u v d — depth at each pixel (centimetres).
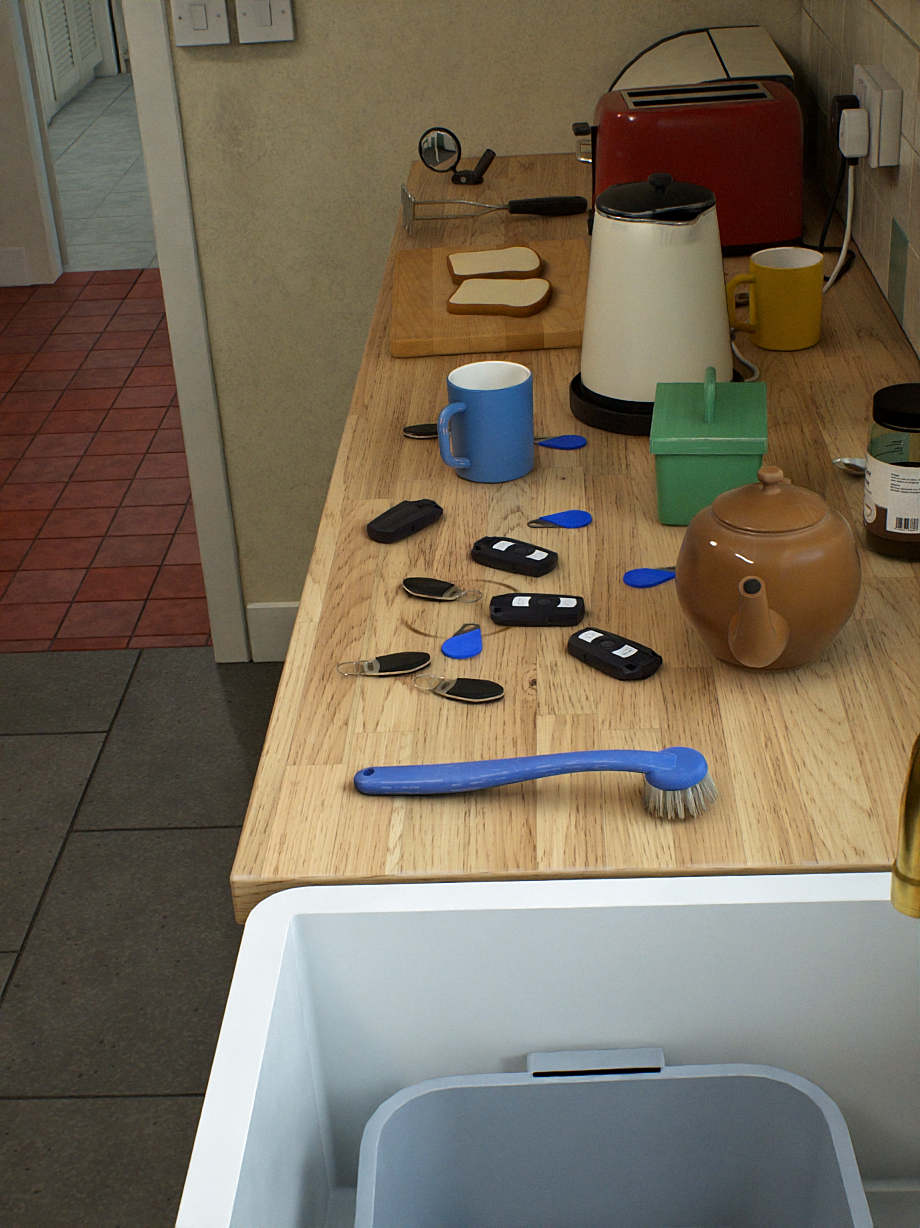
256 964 108.4
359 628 145.0
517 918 112.2
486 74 277.7
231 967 250.6
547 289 209.7
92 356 485.9
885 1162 120.4
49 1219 211.1
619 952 113.2
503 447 167.3
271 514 315.1
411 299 213.5
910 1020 114.7
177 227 289.7
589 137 281.7
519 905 112.0
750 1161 115.5
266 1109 101.6
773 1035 115.8
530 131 281.6
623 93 229.6
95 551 375.1
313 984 115.3
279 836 119.6
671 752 119.5
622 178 223.4
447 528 161.0
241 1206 93.4
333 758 127.8
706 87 230.2
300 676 138.6
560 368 195.9
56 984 249.6
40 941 258.4
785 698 131.4
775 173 223.2
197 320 297.1
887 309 206.8
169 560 369.0
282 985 108.6
